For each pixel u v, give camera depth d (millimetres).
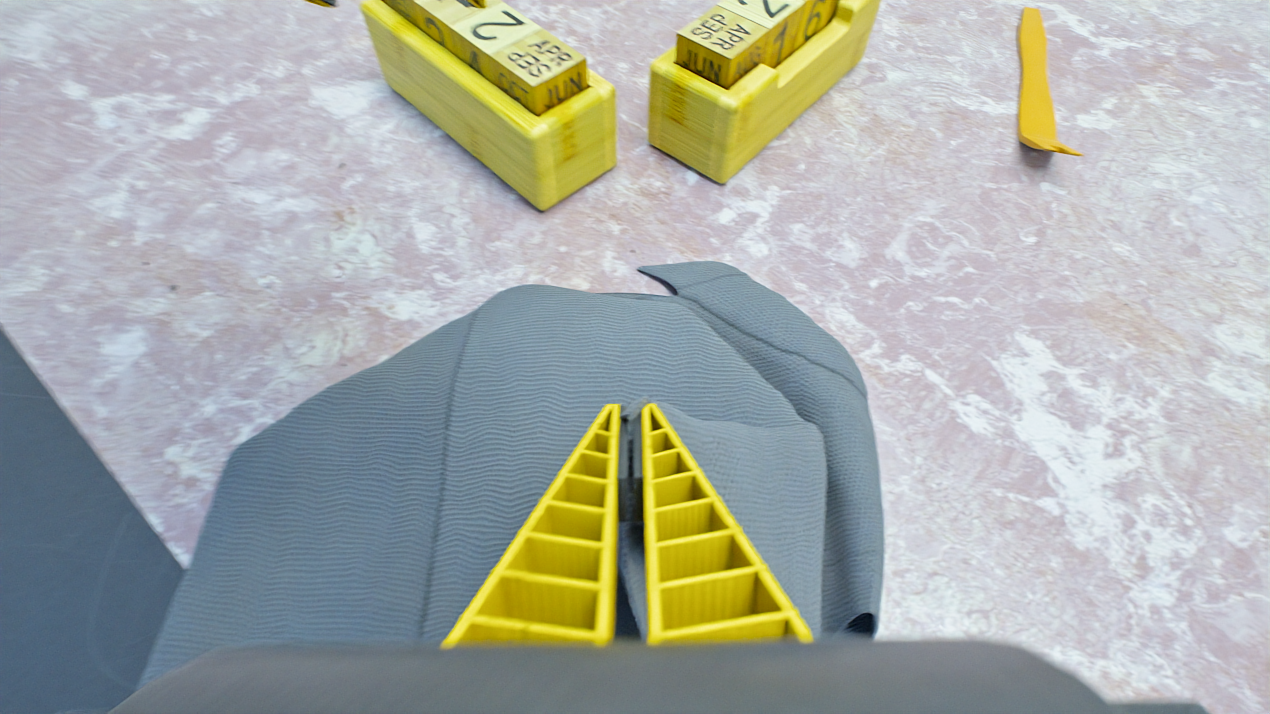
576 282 321
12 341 302
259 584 237
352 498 251
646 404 154
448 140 375
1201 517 262
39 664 231
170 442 274
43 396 287
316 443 254
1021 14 449
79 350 298
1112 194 358
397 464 253
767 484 195
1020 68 416
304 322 307
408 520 245
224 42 422
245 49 418
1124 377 296
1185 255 335
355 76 405
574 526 115
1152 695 228
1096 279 326
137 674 229
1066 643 236
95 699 225
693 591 95
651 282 322
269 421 280
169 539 253
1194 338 308
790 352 278
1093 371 298
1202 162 372
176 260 326
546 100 306
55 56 412
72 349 298
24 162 362
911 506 263
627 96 398
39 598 242
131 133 375
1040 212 350
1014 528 259
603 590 93
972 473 271
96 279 319
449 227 340
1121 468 273
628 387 256
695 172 363
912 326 310
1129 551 254
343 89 398
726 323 295
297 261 327
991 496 266
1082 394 291
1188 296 321
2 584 245
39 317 307
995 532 258
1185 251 336
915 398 289
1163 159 373
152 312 309
